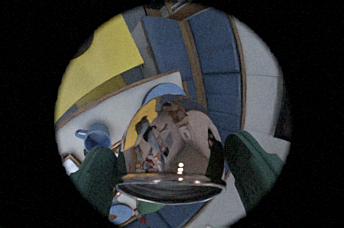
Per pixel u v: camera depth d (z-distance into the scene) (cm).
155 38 59.9
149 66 81.5
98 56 24.3
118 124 33.5
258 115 76.5
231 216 61.1
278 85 48.9
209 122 6.0
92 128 22.3
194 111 6.0
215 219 65.2
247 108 83.2
